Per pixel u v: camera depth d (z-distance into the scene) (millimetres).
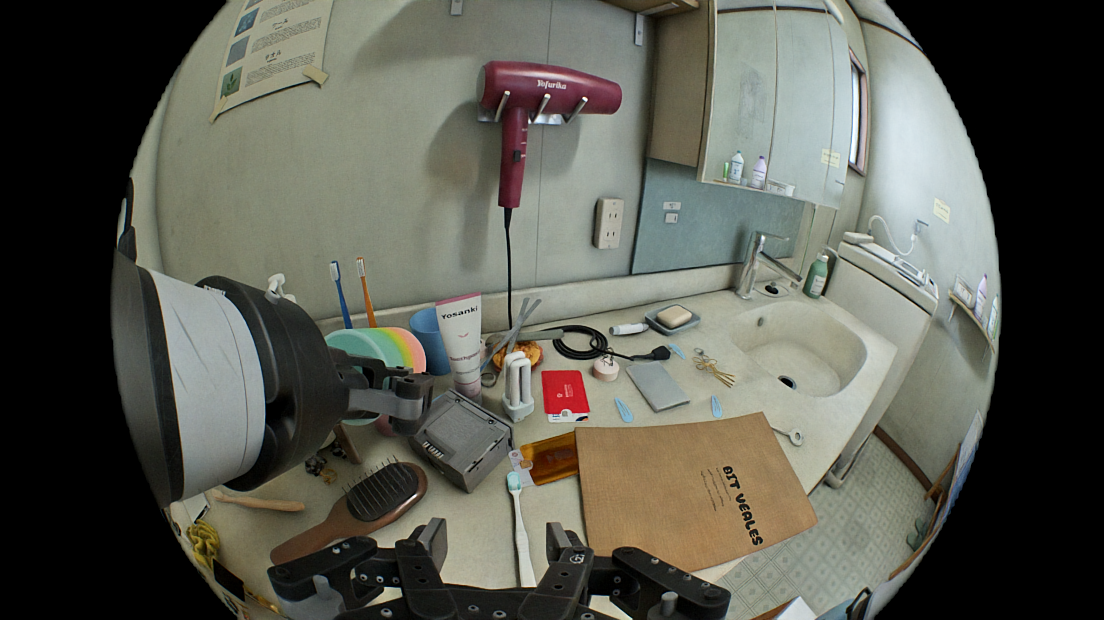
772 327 823
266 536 192
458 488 324
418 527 127
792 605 188
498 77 340
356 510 253
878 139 963
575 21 405
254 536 182
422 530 124
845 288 997
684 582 73
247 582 115
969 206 408
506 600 69
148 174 130
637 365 530
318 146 350
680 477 344
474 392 421
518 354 385
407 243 480
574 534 135
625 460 368
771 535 255
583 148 525
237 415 53
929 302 603
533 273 600
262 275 384
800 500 288
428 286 527
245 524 188
